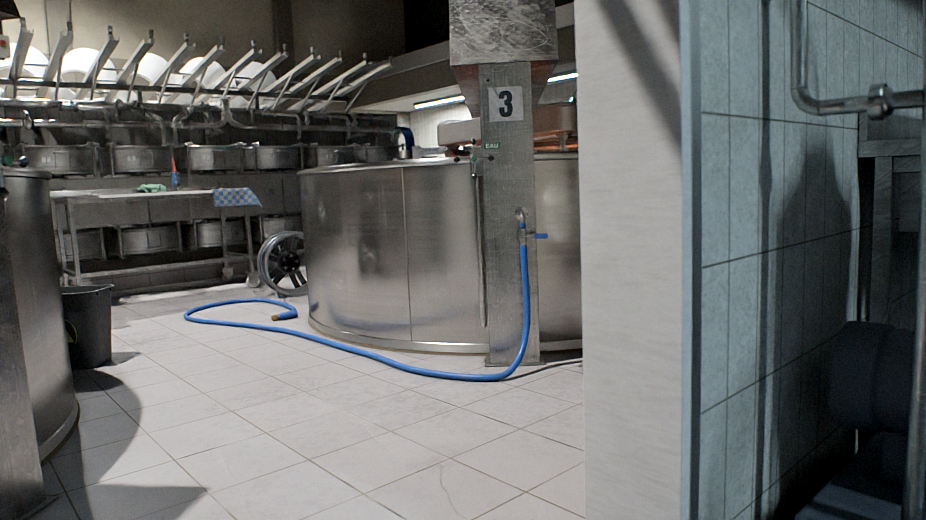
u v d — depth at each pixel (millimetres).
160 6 9787
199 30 10220
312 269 3550
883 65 1641
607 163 1058
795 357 1322
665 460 1038
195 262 5013
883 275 1535
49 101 5989
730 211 1073
